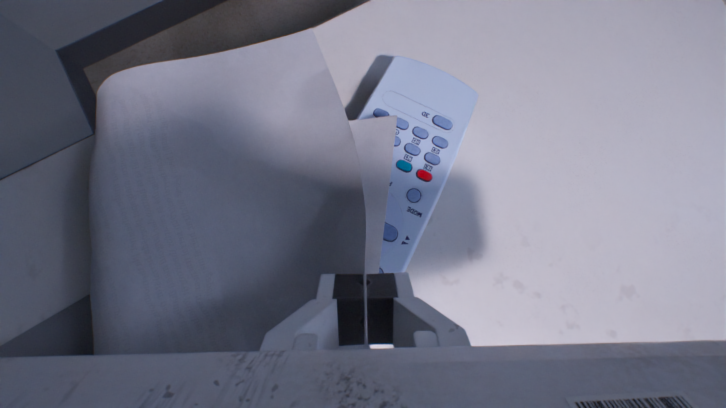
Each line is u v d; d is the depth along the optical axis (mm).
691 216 207
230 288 165
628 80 218
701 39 222
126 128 178
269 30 1189
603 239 205
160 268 167
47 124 864
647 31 222
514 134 213
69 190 206
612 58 220
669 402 67
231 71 194
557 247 204
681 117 215
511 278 202
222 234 169
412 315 106
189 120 182
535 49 220
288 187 166
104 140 177
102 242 170
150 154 176
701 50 221
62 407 68
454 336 95
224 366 76
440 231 205
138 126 179
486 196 208
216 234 169
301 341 94
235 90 189
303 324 101
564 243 205
